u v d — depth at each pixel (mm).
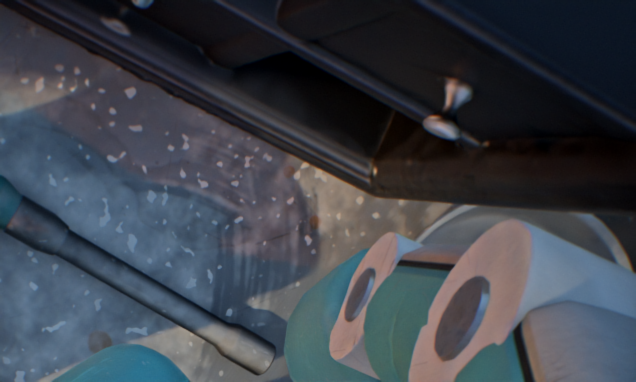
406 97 356
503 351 67
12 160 433
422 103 357
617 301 70
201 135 454
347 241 488
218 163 459
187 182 457
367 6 278
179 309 452
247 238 472
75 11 408
